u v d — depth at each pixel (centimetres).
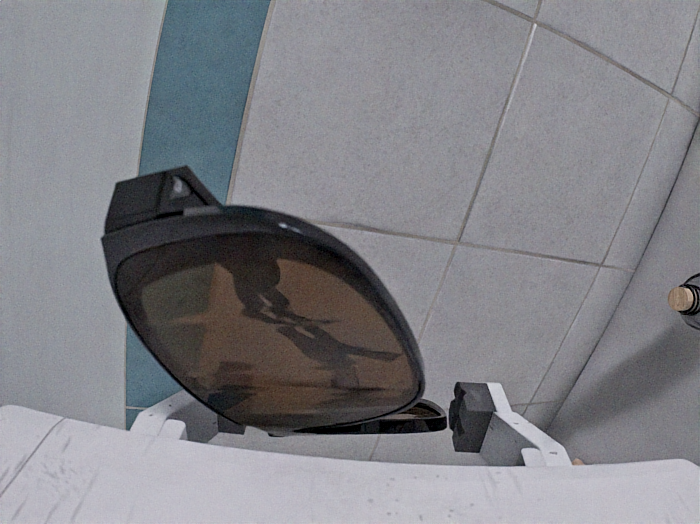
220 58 22.5
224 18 21.6
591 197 34.4
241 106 24.0
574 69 28.8
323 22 23.1
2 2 18.3
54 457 9.1
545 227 34.3
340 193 28.1
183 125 23.5
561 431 45.8
